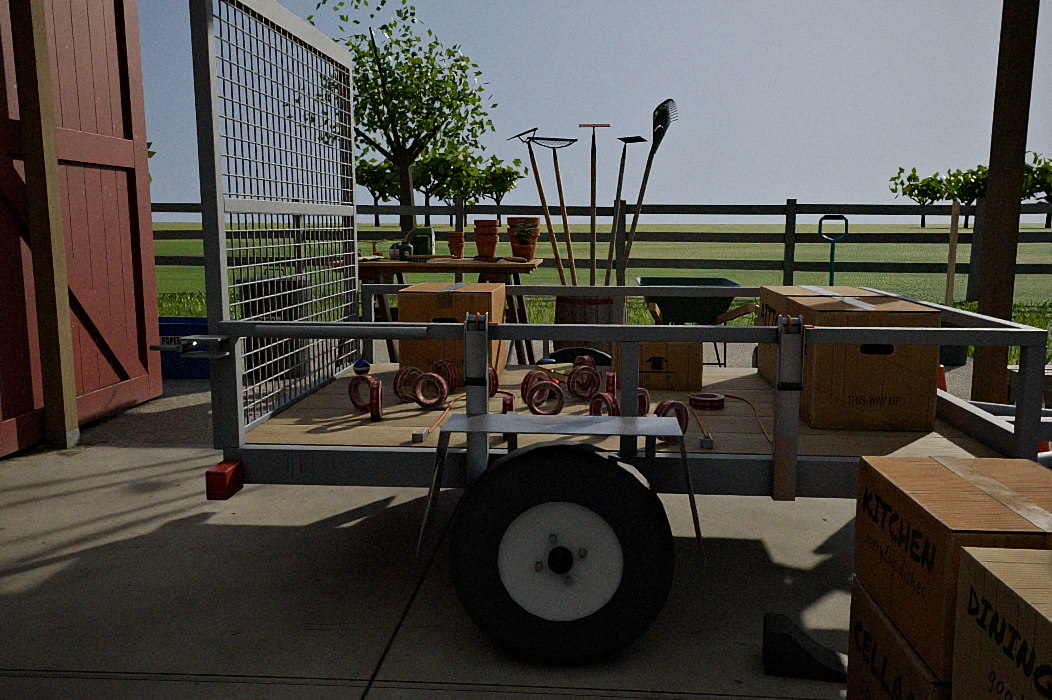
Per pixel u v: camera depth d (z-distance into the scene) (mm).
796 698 1854
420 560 2593
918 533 1385
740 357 6501
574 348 3426
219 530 2848
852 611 1710
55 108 3998
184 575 2489
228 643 2090
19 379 3769
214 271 2104
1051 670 983
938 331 1956
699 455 2051
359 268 4985
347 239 3156
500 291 3063
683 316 5523
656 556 1906
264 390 5199
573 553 1944
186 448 3871
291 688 1889
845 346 2273
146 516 2985
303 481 2110
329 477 2104
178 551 2669
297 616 2229
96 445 3926
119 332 4484
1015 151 3313
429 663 1993
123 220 4560
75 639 2117
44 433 3894
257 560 2596
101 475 3465
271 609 2270
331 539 2764
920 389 2270
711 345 7131
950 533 1276
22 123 3674
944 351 6139
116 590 2392
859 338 1971
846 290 2908
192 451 3821
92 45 4282
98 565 2565
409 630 2152
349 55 3156
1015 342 1947
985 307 3418
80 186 4187
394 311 5559
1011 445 2028
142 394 4709
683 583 2433
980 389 3453
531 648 1957
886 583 1524
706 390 2833
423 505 3094
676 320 5541
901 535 1456
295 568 2535
